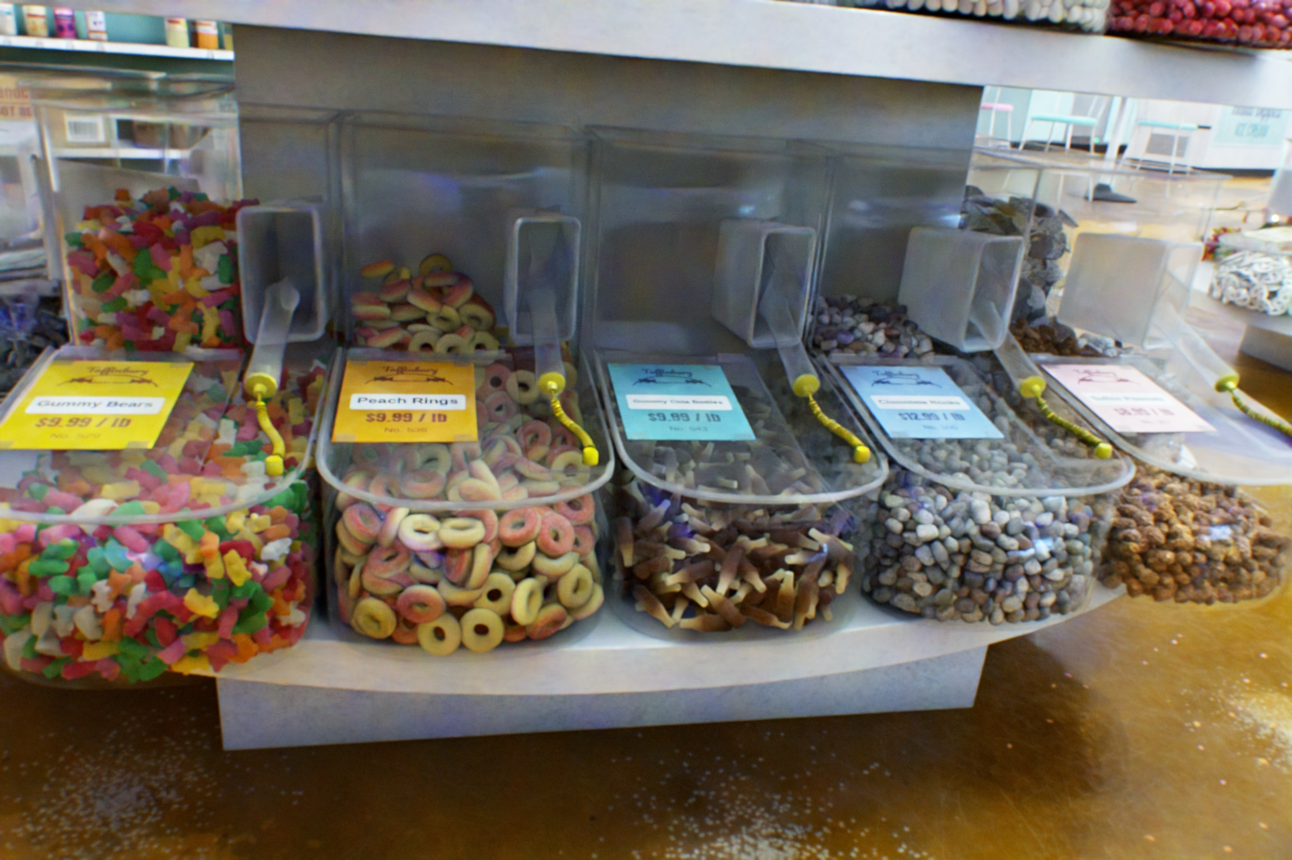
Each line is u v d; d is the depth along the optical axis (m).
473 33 0.586
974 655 0.971
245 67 0.836
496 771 0.856
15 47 3.591
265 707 0.844
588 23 0.590
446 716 0.882
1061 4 0.643
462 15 0.582
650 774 0.868
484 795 0.828
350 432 0.645
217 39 3.670
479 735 0.897
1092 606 0.848
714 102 0.920
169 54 3.578
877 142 0.964
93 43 3.442
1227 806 0.888
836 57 0.626
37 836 0.750
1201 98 0.758
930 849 0.810
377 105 0.867
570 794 0.837
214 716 0.895
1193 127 6.076
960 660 0.970
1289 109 0.869
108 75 3.777
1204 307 2.114
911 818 0.842
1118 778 0.913
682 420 0.709
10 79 3.355
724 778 0.871
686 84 0.909
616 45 0.597
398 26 0.582
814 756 0.908
